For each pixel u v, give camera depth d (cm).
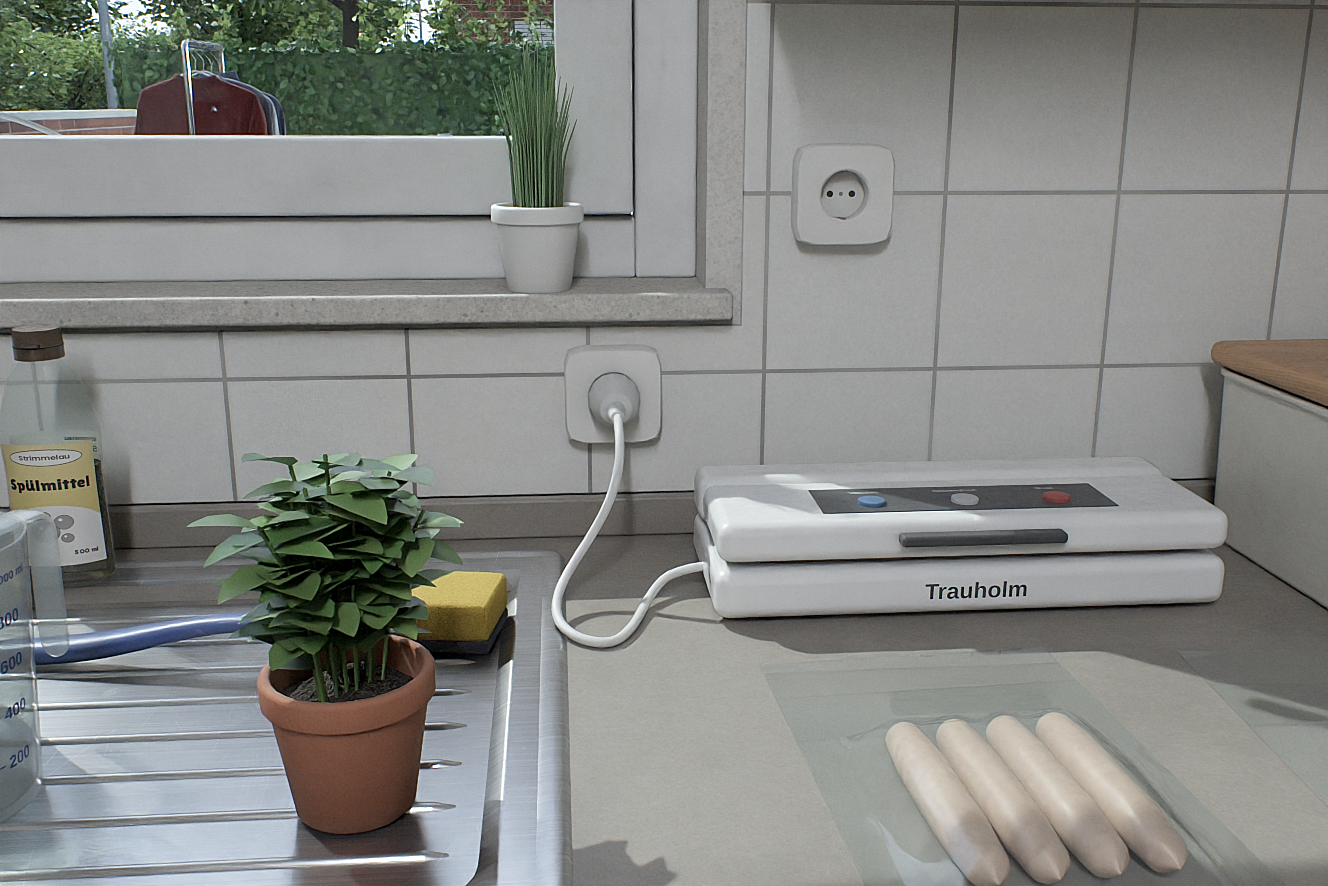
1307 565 93.7
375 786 63.1
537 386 104.8
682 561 101.4
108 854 62.5
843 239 101.7
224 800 67.3
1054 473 99.2
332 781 62.4
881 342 106.5
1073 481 96.8
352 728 60.9
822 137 101.5
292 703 60.8
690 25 105.8
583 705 77.2
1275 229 107.0
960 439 109.5
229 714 76.7
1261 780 68.9
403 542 60.7
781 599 88.2
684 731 74.1
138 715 76.6
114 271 106.9
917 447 109.3
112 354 101.0
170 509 103.1
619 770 69.7
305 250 107.9
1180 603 93.3
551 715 75.1
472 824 65.2
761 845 62.7
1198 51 102.4
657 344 104.8
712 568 90.0
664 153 108.4
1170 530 89.5
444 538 105.8
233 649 85.8
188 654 85.0
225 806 66.7
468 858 62.2
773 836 63.5
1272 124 104.6
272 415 103.4
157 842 63.5
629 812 65.6
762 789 67.8
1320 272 108.4
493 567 99.3
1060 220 105.1
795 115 100.9
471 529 105.8
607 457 107.0
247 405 103.0
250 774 69.8
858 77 100.5
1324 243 107.7
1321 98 104.4
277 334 101.7
